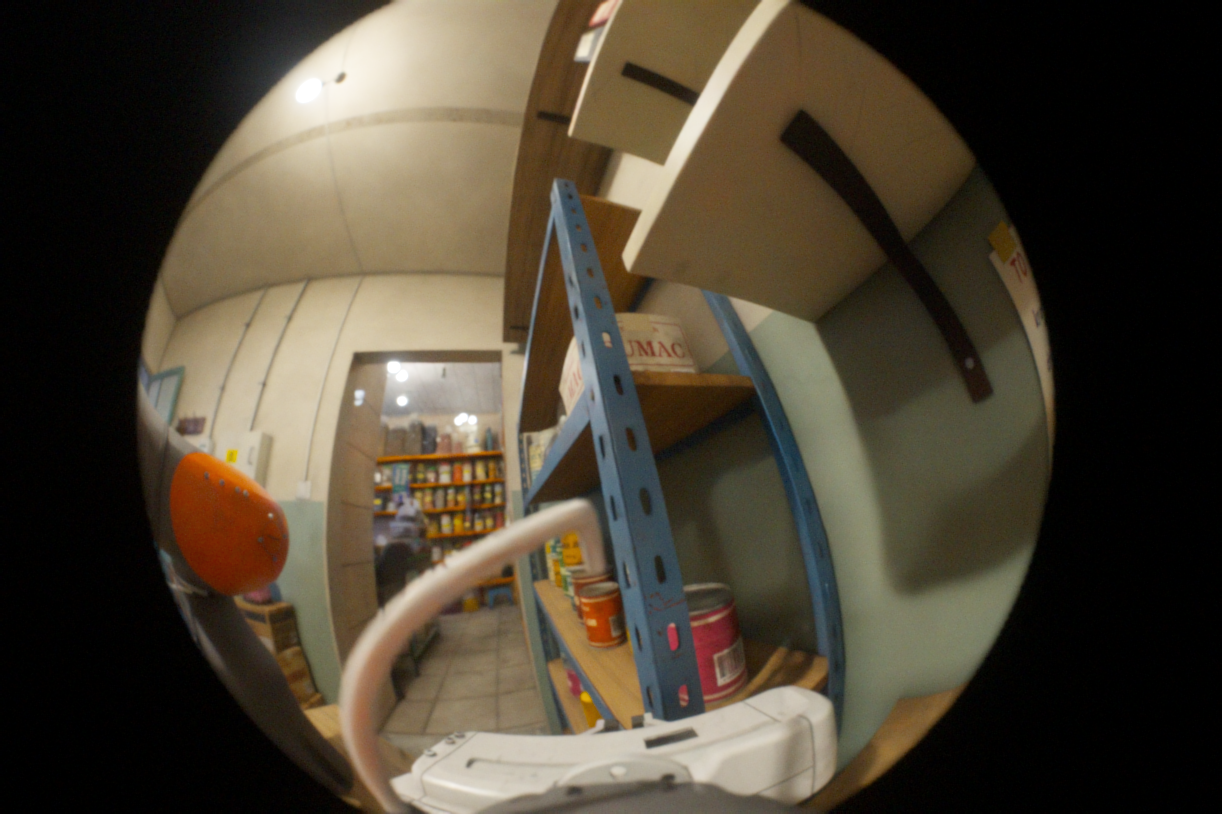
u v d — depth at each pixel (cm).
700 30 13.3
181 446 7.3
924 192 8.0
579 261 28.1
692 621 23.3
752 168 10.1
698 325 42.9
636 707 22.0
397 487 331.2
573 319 28.0
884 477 18.2
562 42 34.1
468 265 165.9
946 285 10.9
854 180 9.2
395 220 120.8
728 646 22.0
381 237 126.8
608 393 21.6
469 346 149.5
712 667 21.0
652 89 22.9
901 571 14.9
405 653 141.3
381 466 341.8
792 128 7.4
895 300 16.1
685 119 27.2
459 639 208.3
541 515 5.4
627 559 17.5
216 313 86.3
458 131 88.4
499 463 428.2
